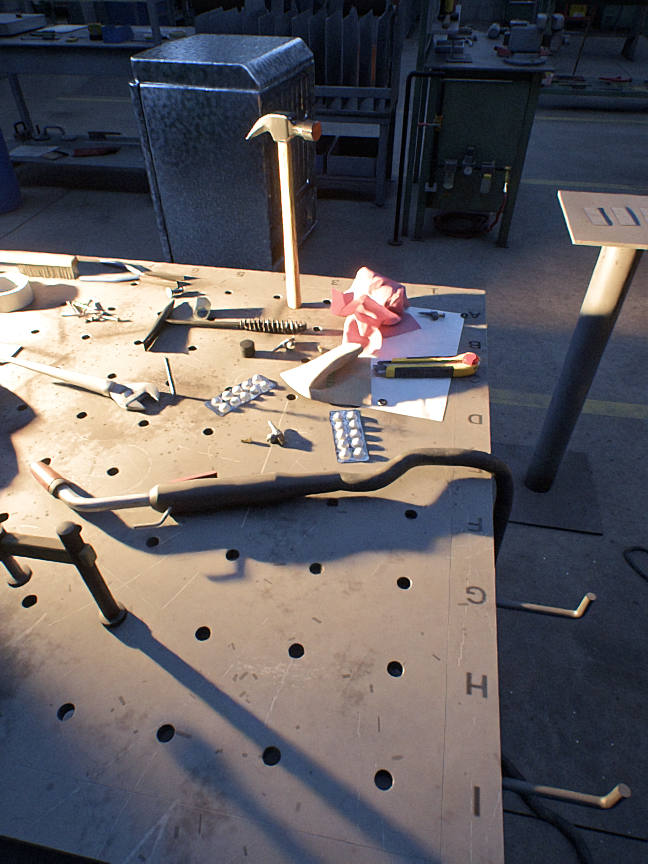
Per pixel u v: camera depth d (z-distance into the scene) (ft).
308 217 11.010
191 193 8.966
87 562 1.726
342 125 16.998
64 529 1.654
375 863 1.464
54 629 1.954
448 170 9.707
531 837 3.846
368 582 2.083
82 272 3.928
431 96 9.305
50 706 1.763
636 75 22.015
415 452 2.425
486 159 9.753
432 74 8.895
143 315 3.495
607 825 3.893
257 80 7.668
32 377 3.031
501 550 5.589
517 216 11.769
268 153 8.447
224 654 1.884
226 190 8.753
